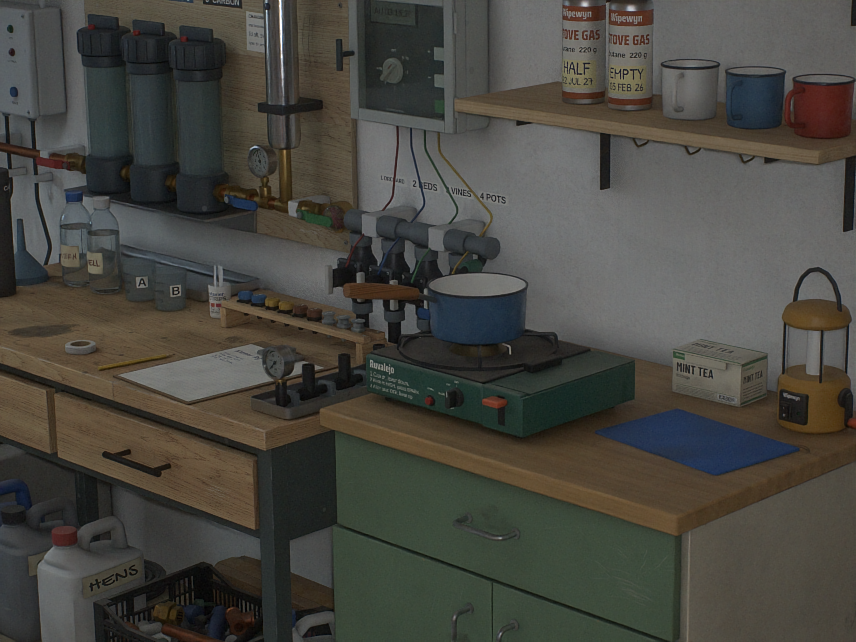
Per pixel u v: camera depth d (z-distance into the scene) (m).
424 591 3.222
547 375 3.182
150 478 3.581
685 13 3.345
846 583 3.151
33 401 3.794
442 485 3.148
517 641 3.097
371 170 3.937
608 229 3.548
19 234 4.268
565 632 3.022
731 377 3.264
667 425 3.169
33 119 4.616
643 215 3.488
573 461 3.028
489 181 3.725
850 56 3.142
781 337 3.334
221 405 3.447
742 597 2.960
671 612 2.869
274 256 4.188
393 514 3.240
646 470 2.986
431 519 3.180
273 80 3.910
